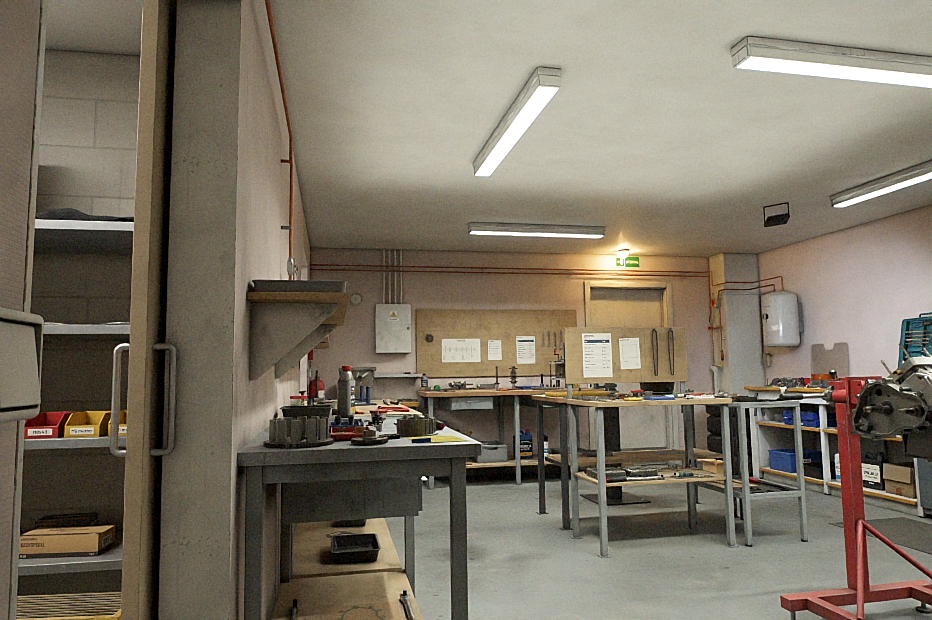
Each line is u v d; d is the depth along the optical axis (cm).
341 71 269.9
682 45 252.1
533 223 554.8
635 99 302.4
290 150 280.4
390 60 261.1
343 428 195.8
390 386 646.9
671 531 417.0
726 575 326.3
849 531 268.8
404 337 643.1
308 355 606.8
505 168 403.0
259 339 178.9
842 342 596.7
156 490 145.1
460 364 662.2
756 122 332.6
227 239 150.8
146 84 142.5
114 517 234.7
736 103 308.3
